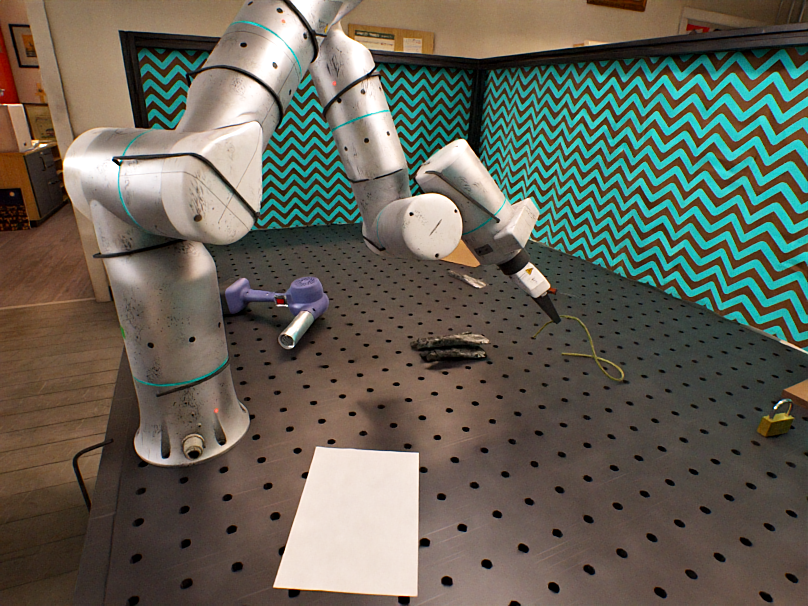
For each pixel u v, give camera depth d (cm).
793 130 94.3
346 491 58.1
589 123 142.8
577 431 70.6
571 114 148.8
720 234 112.6
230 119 49.5
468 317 107.9
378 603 45.1
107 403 213.9
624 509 56.8
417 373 84.6
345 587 46.4
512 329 102.8
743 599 46.2
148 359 56.2
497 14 350.8
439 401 76.8
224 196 48.2
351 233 174.2
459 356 89.0
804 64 90.8
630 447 67.6
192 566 47.9
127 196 47.2
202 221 46.3
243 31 52.8
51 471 173.4
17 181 471.5
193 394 59.5
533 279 75.1
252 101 51.4
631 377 85.6
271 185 170.9
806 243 95.7
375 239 78.3
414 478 60.6
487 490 59.1
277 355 88.9
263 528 52.6
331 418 71.7
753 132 102.2
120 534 51.0
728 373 88.0
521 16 358.8
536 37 370.4
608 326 105.9
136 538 50.7
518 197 180.2
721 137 107.9
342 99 70.4
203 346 58.5
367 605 44.8
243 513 54.5
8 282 347.0
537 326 104.7
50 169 538.7
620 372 87.2
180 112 150.1
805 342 97.5
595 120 140.9
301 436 67.6
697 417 74.7
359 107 70.7
